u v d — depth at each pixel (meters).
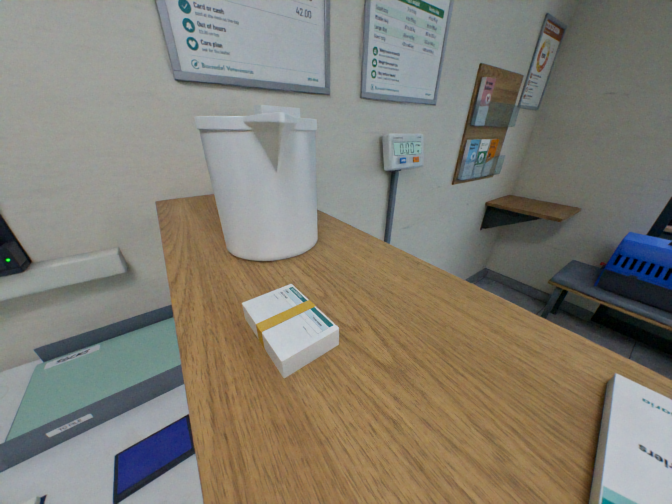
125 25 0.505
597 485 0.128
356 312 0.257
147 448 0.440
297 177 0.319
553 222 1.839
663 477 0.127
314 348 0.198
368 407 0.170
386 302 0.272
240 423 0.160
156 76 0.560
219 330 0.232
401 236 1.356
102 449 0.449
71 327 0.650
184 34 0.555
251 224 0.324
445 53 1.028
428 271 0.333
